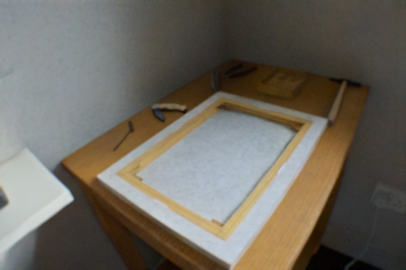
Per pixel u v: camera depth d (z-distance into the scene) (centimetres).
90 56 59.5
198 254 35.4
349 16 69.1
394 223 89.9
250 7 88.5
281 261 32.9
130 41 67.3
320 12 74.3
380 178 86.6
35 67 49.6
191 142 57.7
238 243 34.2
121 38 64.8
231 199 43.0
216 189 45.4
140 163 51.1
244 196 43.4
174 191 46.2
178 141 58.6
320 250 117.6
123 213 43.2
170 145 56.8
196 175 48.9
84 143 64.8
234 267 33.1
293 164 46.0
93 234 74.3
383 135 79.2
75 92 59.1
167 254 47.1
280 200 41.4
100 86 64.1
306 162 48.8
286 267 32.0
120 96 70.0
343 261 109.9
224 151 54.0
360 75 75.7
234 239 34.8
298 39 83.6
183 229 37.1
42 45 49.4
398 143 76.5
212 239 35.2
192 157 53.2
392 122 75.1
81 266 73.0
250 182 46.0
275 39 89.0
